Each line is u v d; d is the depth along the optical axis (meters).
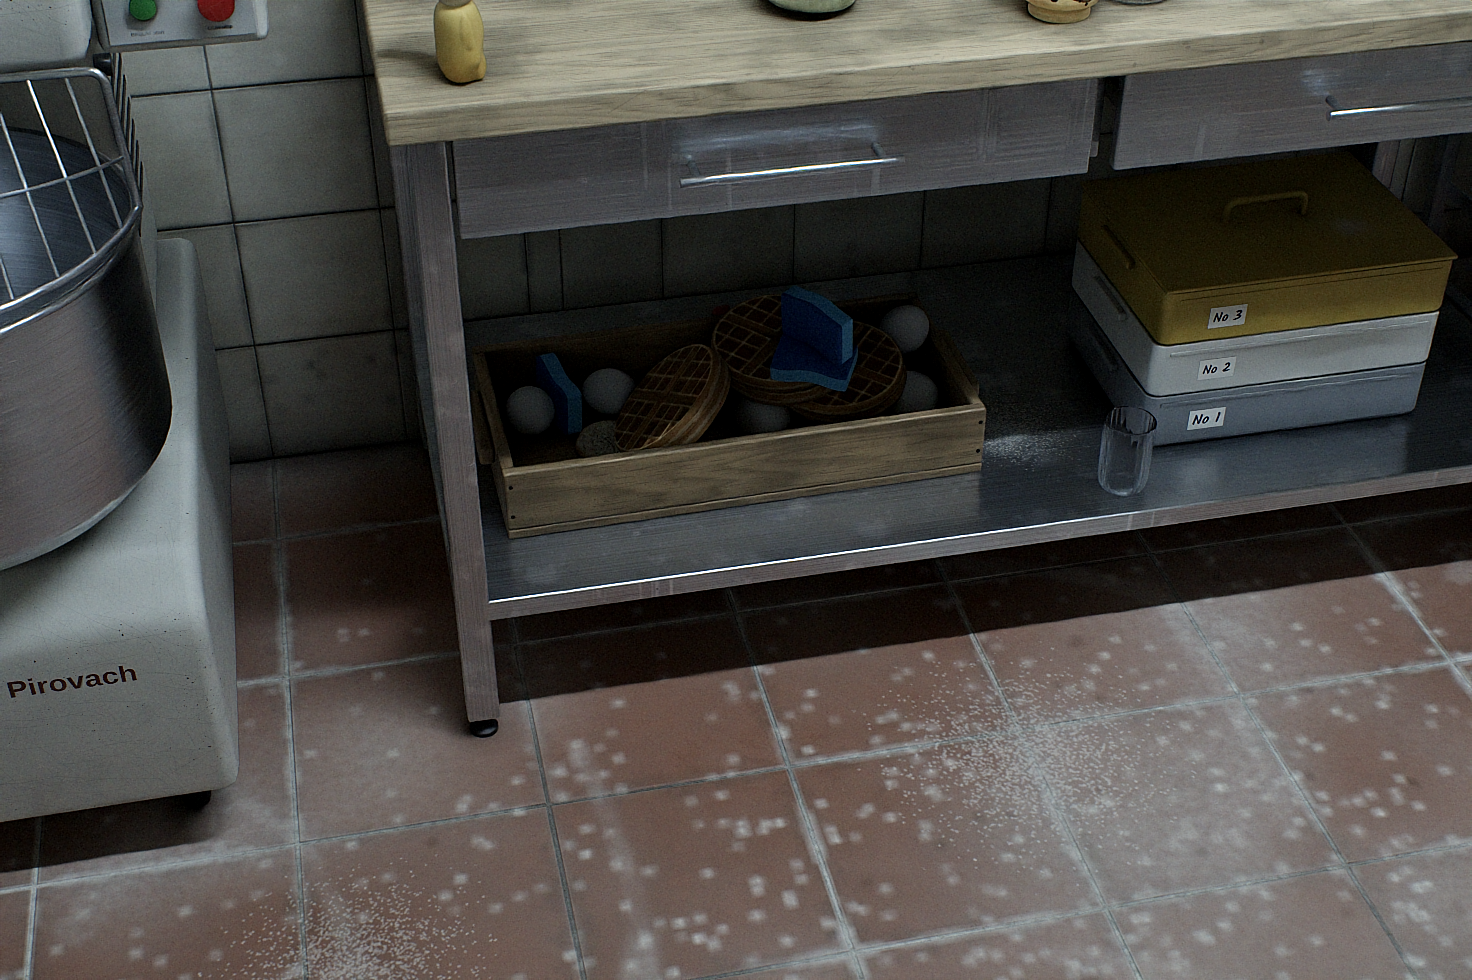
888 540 2.456
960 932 2.238
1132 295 2.568
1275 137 2.214
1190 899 2.277
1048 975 2.188
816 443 2.480
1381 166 3.015
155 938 2.227
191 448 2.276
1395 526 2.841
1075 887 2.292
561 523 2.460
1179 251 2.538
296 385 2.902
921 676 2.582
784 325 2.521
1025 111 2.123
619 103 1.980
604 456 2.427
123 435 2.019
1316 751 2.472
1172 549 2.798
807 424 2.633
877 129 2.096
